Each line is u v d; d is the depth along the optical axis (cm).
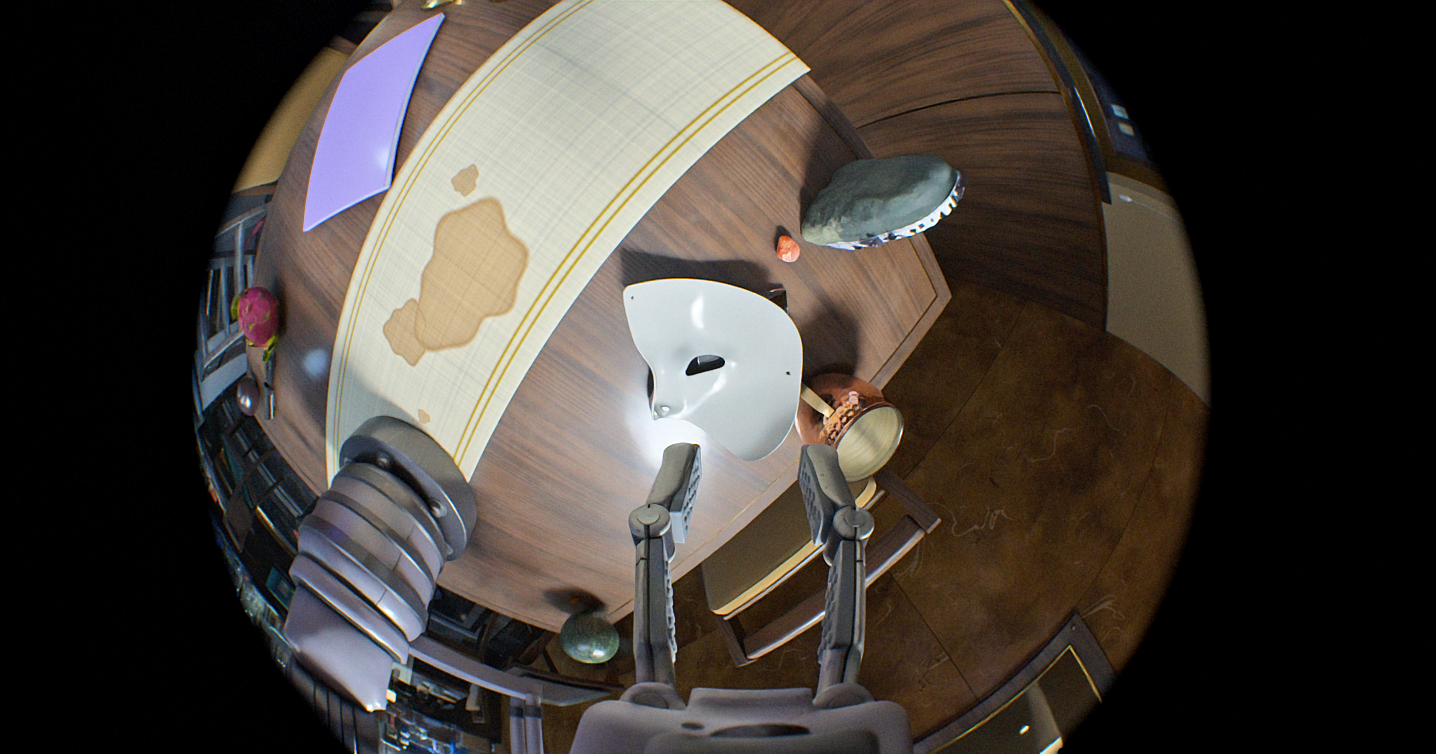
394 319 20.9
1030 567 32.7
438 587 131.9
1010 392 57.1
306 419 19.5
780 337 26.0
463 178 18.2
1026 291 58.2
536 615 43.0
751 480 38.3
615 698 86.5
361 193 13.2
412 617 14.4
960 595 42.9
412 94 11.4
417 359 23.2
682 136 21.4
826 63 48.5
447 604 141.9
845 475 28.9
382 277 18.9
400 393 23.8
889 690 38.8
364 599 10.6
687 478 9.9
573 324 26.3
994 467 52.8
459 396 25.9
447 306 22.4
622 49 16.3
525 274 23.4
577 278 24.7
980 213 55.1
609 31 14.9
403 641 12.1
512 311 24.3
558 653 133.0
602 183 21.9
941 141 46.6
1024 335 58.4
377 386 22.6
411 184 16.4
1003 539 42.1
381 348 21.4
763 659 66.8
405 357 22.7
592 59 16.2
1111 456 24.6
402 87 9.5
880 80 43.0
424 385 24.4
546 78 16.1
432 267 20.5
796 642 64.5
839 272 29.7
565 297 25.1
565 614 44.0
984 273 71.7
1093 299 32.7
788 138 23.1
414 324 21.9
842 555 6.7
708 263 26.8
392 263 18.8
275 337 11.8
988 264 67.1
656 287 24.0
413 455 22.9
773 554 44.9
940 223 73.4
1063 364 44.6
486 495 31.0
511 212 20.9
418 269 20.1
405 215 17.4
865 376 35.9
